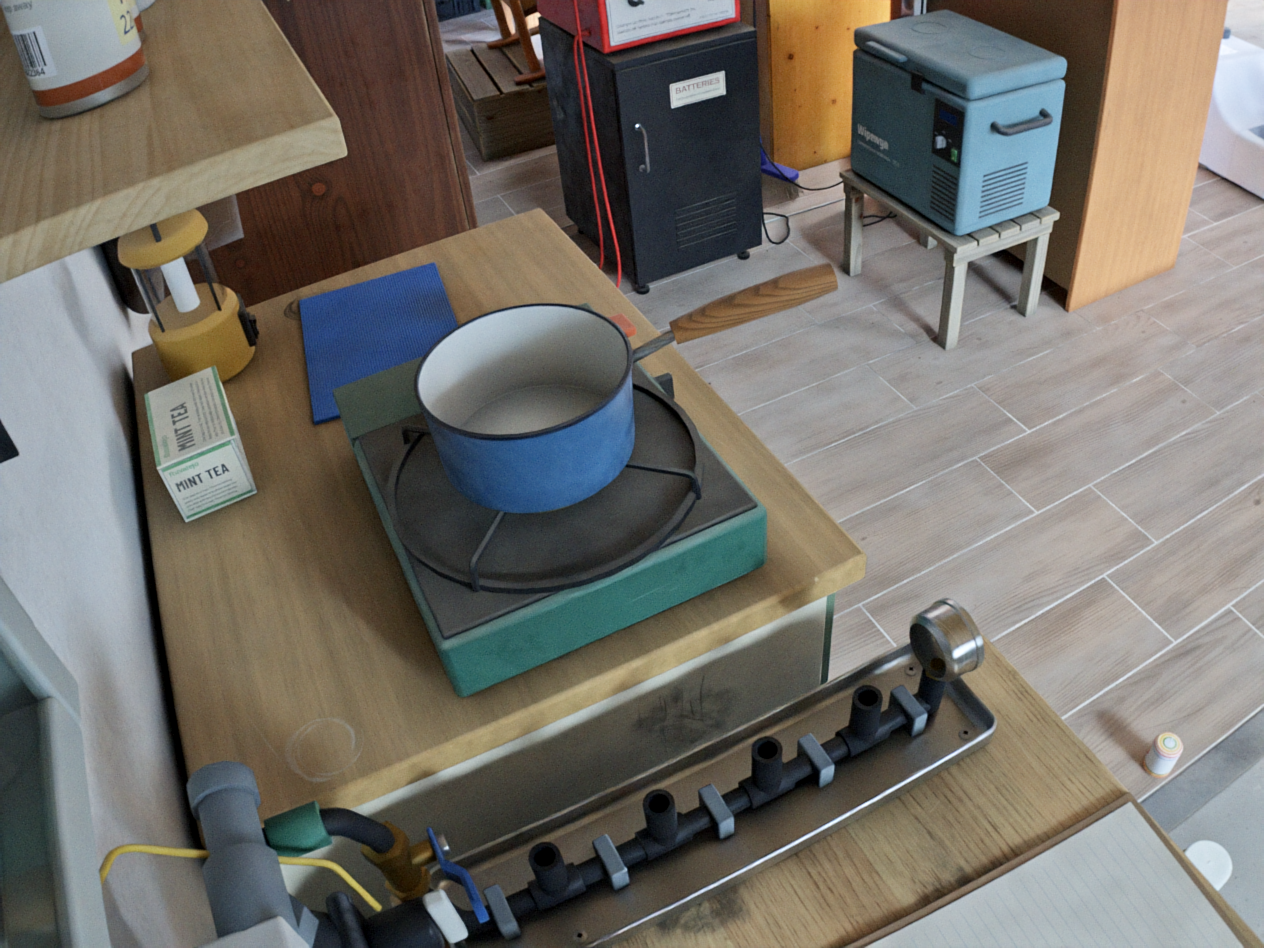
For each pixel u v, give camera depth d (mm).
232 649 774
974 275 2601
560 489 694
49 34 444
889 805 664
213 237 1256
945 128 2049
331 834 511
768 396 2300
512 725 710
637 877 640
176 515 902
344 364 1050
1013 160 2100
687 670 776
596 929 614
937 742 692
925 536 1931
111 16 462
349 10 1469
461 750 701
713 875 636
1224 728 1520
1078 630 1718
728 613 758
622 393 689
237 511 898
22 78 568
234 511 899
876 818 658
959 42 2087
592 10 2176
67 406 792
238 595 818
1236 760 1471
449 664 676
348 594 808
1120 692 1608
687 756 690
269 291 1691
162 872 569
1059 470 2026
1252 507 1881
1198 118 2234
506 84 3336
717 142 2446
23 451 626
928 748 689
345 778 676
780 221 2900
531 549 718
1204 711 1552
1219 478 1954
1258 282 2478
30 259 380
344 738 702
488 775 743
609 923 616
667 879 637
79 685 568
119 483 894
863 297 2566
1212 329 2338
